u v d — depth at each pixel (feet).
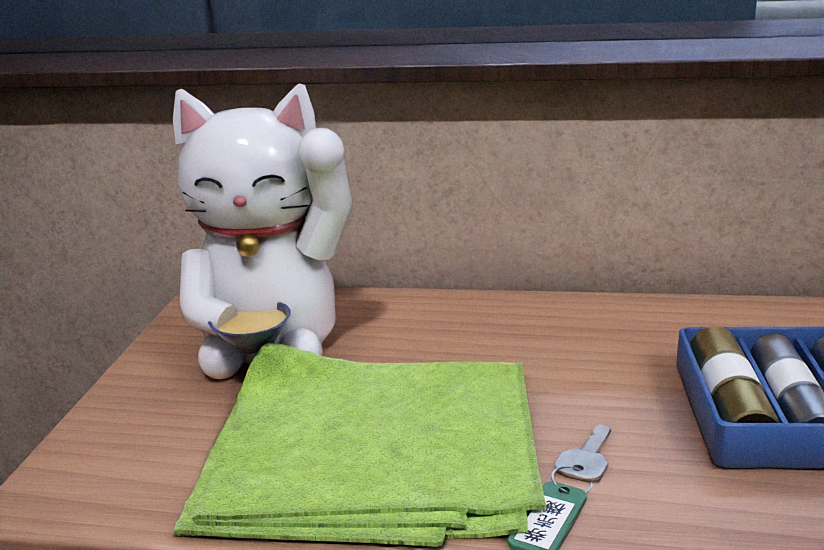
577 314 1.980
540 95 1.968
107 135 2.160
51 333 2.414
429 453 1.469
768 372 1.592
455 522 1.323
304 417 1.587
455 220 2.113
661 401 1.640
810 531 1.303
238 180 1.653
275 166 1.663
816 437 1.407
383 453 1.475
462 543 1.313
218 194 1.665
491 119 2.005
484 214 2.096
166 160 2.163
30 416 2.538
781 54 1.838
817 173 1.946
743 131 1.934
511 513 1.346
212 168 1.656
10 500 1.457
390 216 2.134
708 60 1.826
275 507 1.359
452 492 1.374
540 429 1.575
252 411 1.612
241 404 1.630
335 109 2.050
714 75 1.834
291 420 1.580
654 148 1.977
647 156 1.986
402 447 1.489
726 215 2.012
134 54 2.212
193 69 1.996
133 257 2.283
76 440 1.610
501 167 2.046
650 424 1.574
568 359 1.798
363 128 2.058
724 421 1.421
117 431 1.631
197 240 2.236
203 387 1.762
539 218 2.080
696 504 1.370
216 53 2.170
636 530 1.322
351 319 2.009
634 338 1.866
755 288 2.069
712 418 1.448
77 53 2.267
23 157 2.217
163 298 2.318
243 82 1.988
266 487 1.406
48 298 2.371
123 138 2.157
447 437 1.509
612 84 1.936
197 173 1.672
